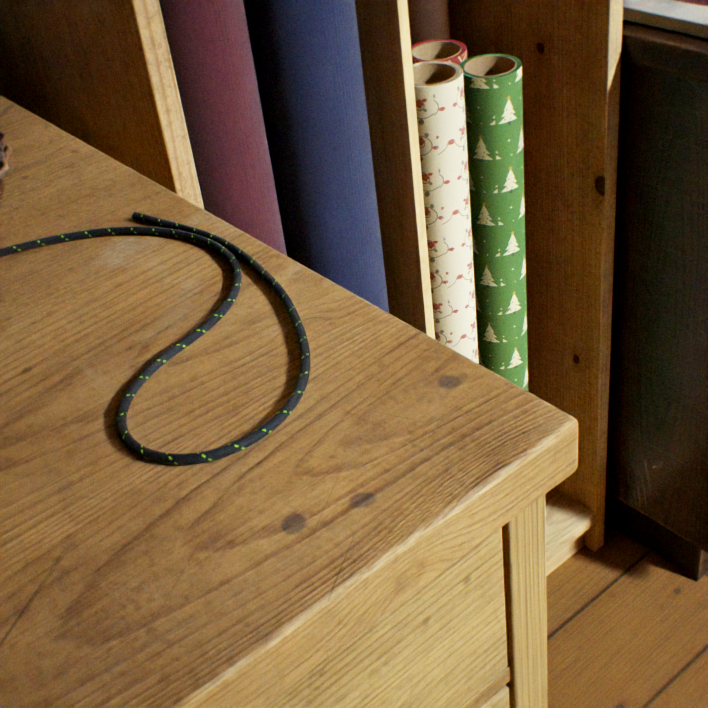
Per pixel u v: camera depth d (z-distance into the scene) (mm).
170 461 481
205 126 896
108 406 524
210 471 477
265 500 458
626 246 1315
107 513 463
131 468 485
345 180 1006
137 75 820
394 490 455
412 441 479
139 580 429
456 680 529
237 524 449
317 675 449
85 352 564
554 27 1194
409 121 1041
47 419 521
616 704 1391
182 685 386
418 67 1092
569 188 1292
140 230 657
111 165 746
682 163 1190
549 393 1509
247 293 593
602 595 1536
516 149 1151
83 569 438
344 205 1019
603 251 1297
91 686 390
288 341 552
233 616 409
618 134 1243
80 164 753
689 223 1221
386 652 477
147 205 692
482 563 500
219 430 500
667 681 1411
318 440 486
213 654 395
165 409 517
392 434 484
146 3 780
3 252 654
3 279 635
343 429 490
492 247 1213
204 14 845
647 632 1477
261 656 396
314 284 593
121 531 453
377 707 490
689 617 1489
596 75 1179
